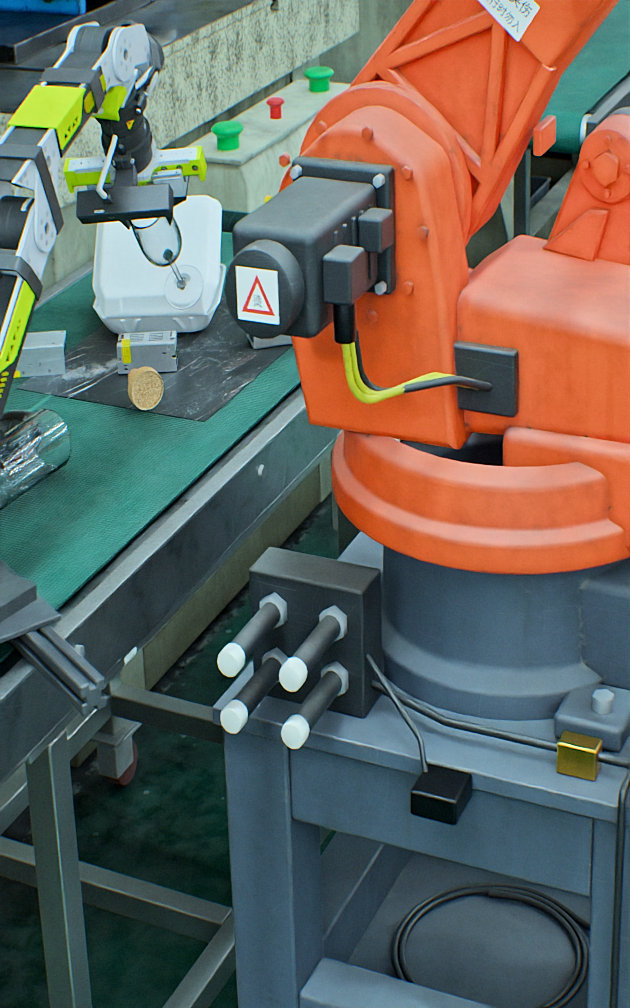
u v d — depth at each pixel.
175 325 2.779
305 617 2.233
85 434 2.483
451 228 2.139
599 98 3.919
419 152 2.103
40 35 3.328
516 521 2.114
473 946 2.602
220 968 2.590
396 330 2.154
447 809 2.097
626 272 2.210
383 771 2.213
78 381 2.646
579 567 2.119
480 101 2.182
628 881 2.102
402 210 2.100
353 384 2.012
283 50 3.815
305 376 2.231
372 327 2.167
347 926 2.570
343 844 2.674
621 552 2.134
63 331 2.709
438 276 2.110
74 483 2.350
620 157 2.170
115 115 2.198
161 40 3.379
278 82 3.932
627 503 2.114
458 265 2.154
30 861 2.814
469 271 2.397
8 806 2.957
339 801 2.259
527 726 2.217
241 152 3.344
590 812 2.085
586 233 2.228
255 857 2.345
